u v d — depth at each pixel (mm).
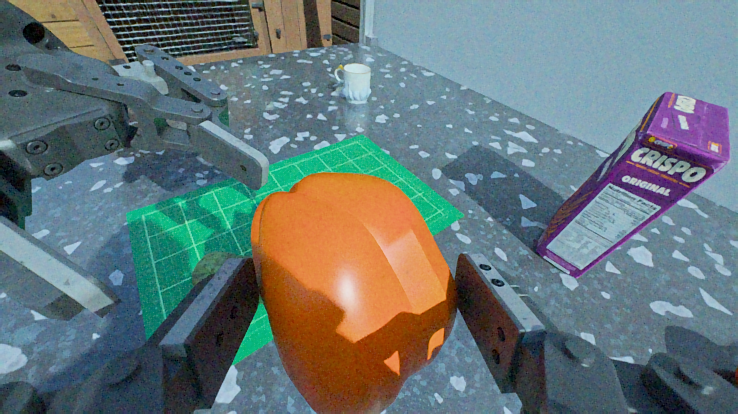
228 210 421
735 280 395
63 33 1409
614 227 311
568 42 606
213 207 423
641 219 289
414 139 612
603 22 548
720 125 271
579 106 637
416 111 712
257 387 265
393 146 586
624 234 307
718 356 316
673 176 256
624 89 563
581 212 329
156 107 125
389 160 544
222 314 71
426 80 874
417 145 595
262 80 787
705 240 448
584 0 558
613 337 323
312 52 996
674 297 368
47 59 111
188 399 59
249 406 254
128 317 302
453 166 548
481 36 756
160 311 307
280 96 721
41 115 104
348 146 569
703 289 380
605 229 319
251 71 829
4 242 76
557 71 645
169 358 58
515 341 63
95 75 118
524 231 435
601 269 393
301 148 557
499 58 740
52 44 130
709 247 438
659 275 392
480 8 729
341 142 578
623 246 427
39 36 127
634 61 535
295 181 480
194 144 142
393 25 996
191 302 74
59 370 263
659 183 265
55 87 112
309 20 1577
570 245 359
